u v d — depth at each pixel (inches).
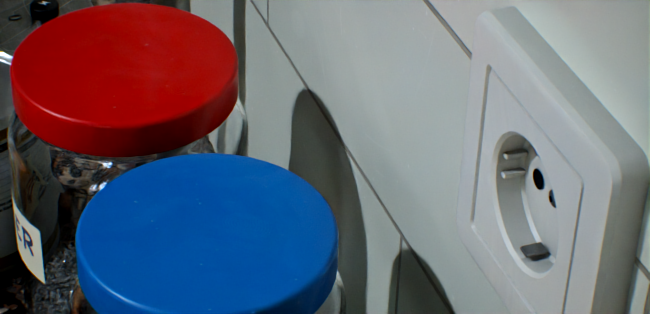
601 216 15.55
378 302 24.00
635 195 15.41
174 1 27.49
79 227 19.95
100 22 23.89
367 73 22.55
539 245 17.76
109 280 19.12
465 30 18.95
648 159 15.31
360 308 24.91
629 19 15.15
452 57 19.49
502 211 18.02
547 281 17.04
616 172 15.23
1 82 26.88
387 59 21.68
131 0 35.18
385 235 23.12
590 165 15.55
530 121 16.70
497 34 17.12
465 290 20.52
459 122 19.66
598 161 15.38
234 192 20.60
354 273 24.87
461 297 20.70
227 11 29.22
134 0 35.18
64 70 22.82
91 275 19.24
